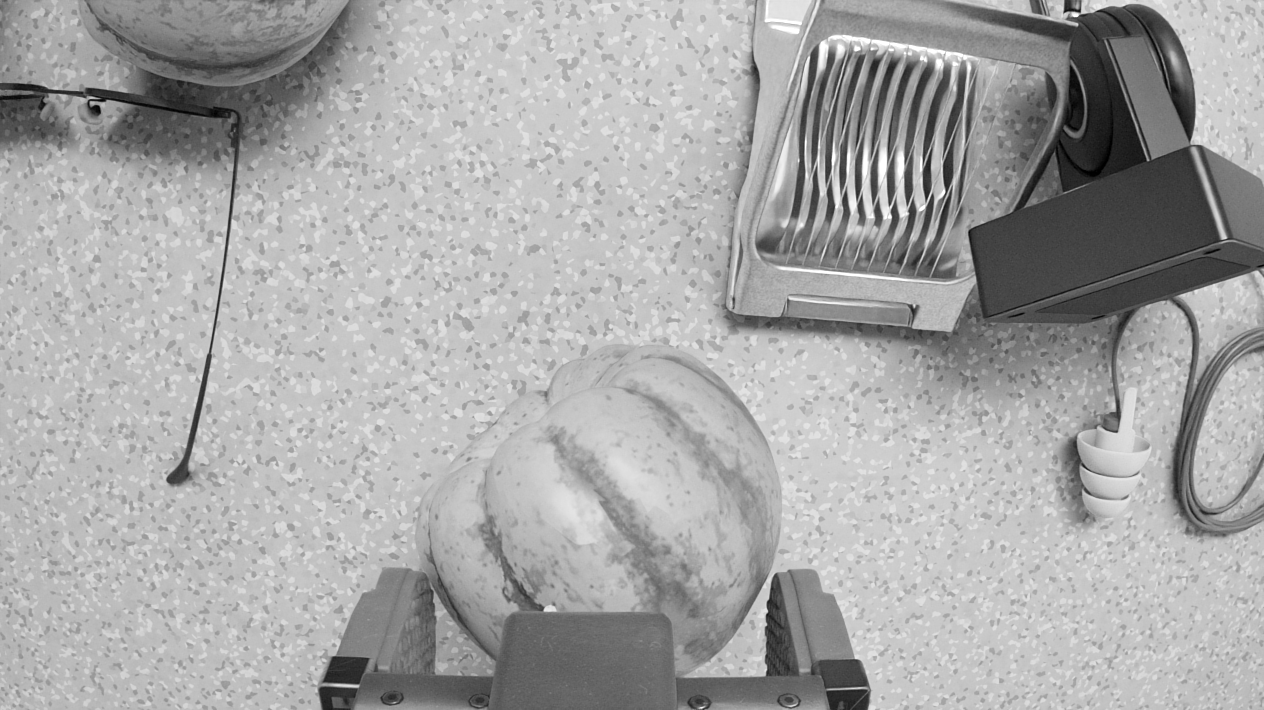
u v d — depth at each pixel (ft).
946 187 1.171
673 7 1.165
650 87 1.186
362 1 1.137
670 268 1.241
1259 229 0.939
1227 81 1.227
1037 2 1.051
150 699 1.338
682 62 1.181
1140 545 1.388
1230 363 1.286
